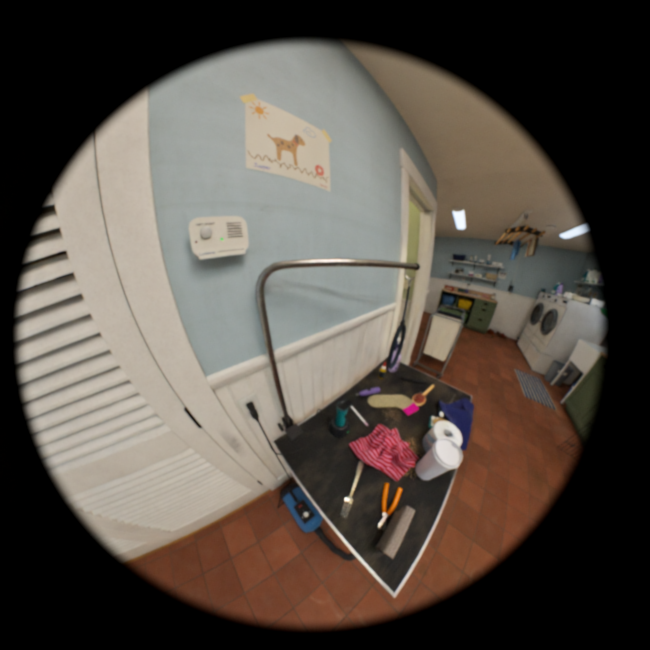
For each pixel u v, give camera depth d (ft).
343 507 0.995
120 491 0.706
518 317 7.126
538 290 5.462
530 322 5.508
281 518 2.128
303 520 1.807
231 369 1.263
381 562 0.543
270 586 0.988
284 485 2.808
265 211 1.007
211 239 0.788
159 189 0.526
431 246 3.893
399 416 1.899
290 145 0.843
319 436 1.773
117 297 0.586
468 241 8.725
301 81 0.545
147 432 0.916
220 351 1.189
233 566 1.197
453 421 1.579
